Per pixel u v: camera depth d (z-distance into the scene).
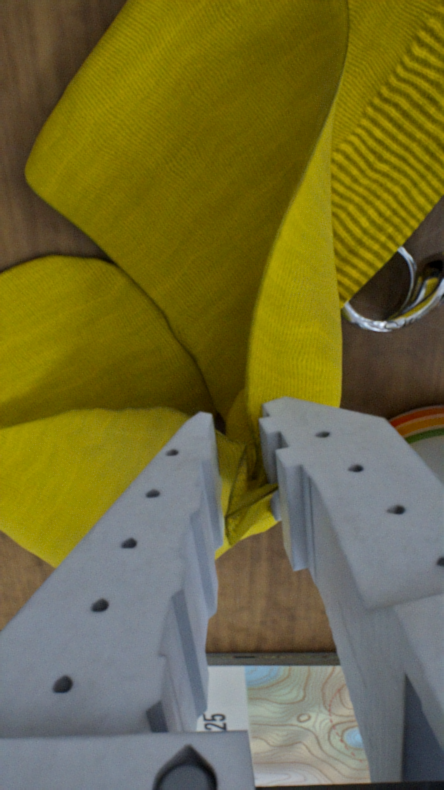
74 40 0.141
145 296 0.167
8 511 0.191
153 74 0.135
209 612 0.094
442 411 0.175
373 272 0.148
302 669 0.229
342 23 0.116
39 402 0.184
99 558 0.079
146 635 0.068
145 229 0.155
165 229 0.155
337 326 0.127
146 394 0.180
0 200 0.159
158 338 0.172
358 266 0.149
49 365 0.178
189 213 0.153
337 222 0.151
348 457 0.091
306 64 0.127
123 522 0.085
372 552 0.073
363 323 0.153
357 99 0.142
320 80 0.124
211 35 0.131
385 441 0.093
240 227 0.153
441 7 0.133
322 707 0.239
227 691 0.237
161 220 0.154
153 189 0.150
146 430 0.147
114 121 0.140
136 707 0.060
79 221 0.155
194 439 0.102
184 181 0.150
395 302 0.167
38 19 0.140
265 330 0.114
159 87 0.137
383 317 0.168
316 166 0.115
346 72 0.139
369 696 0.070
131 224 0.154
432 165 0.146
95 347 0.174
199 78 0.136
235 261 0.158
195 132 0.143
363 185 0.149
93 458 0.176
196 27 0.130
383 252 0.148
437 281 0.154
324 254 0.123
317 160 0.115
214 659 0.233
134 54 0.132
